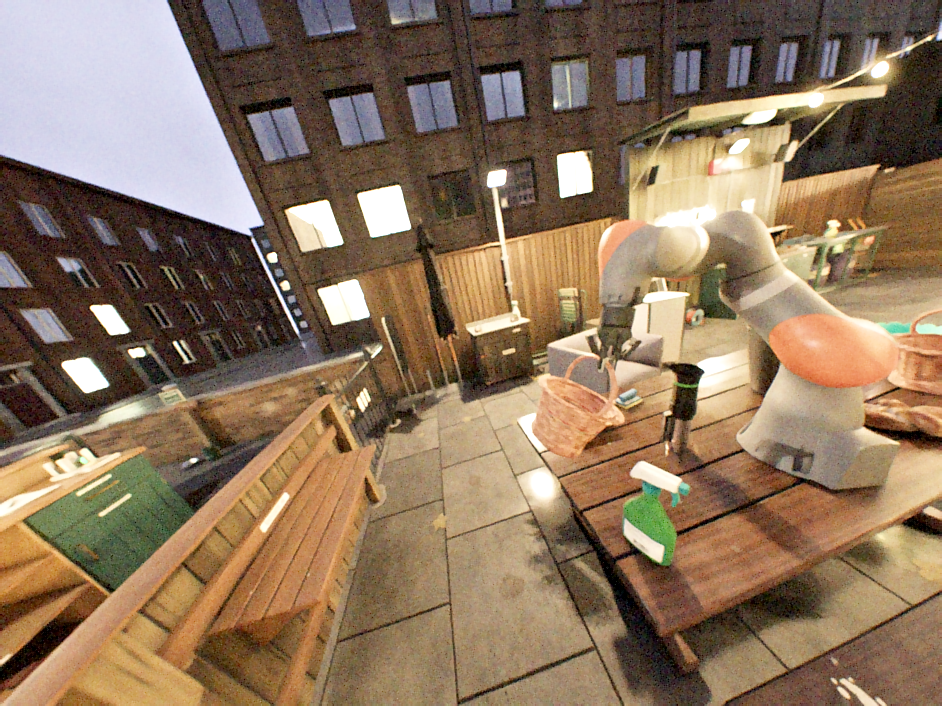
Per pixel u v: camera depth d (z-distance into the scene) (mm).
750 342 906
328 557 712
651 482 459
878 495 512
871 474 518
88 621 433
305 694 822
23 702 324
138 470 1473
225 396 3099
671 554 480
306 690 831
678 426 723
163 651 504
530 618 960
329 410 1440
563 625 918
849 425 531
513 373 3113
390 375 3423
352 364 3271
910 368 744
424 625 1015
